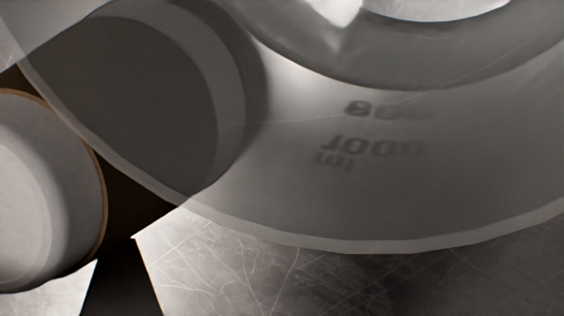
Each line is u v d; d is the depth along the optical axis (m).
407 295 0.290
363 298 0.294
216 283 0.306
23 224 0.188
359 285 0.293
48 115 0.194
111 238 0.208
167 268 0.309
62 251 0.190
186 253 0.305
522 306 0.281
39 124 0.190
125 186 0.205
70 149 0.192
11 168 0.184
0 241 0.192
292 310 0.302
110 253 0.219
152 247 0.307
